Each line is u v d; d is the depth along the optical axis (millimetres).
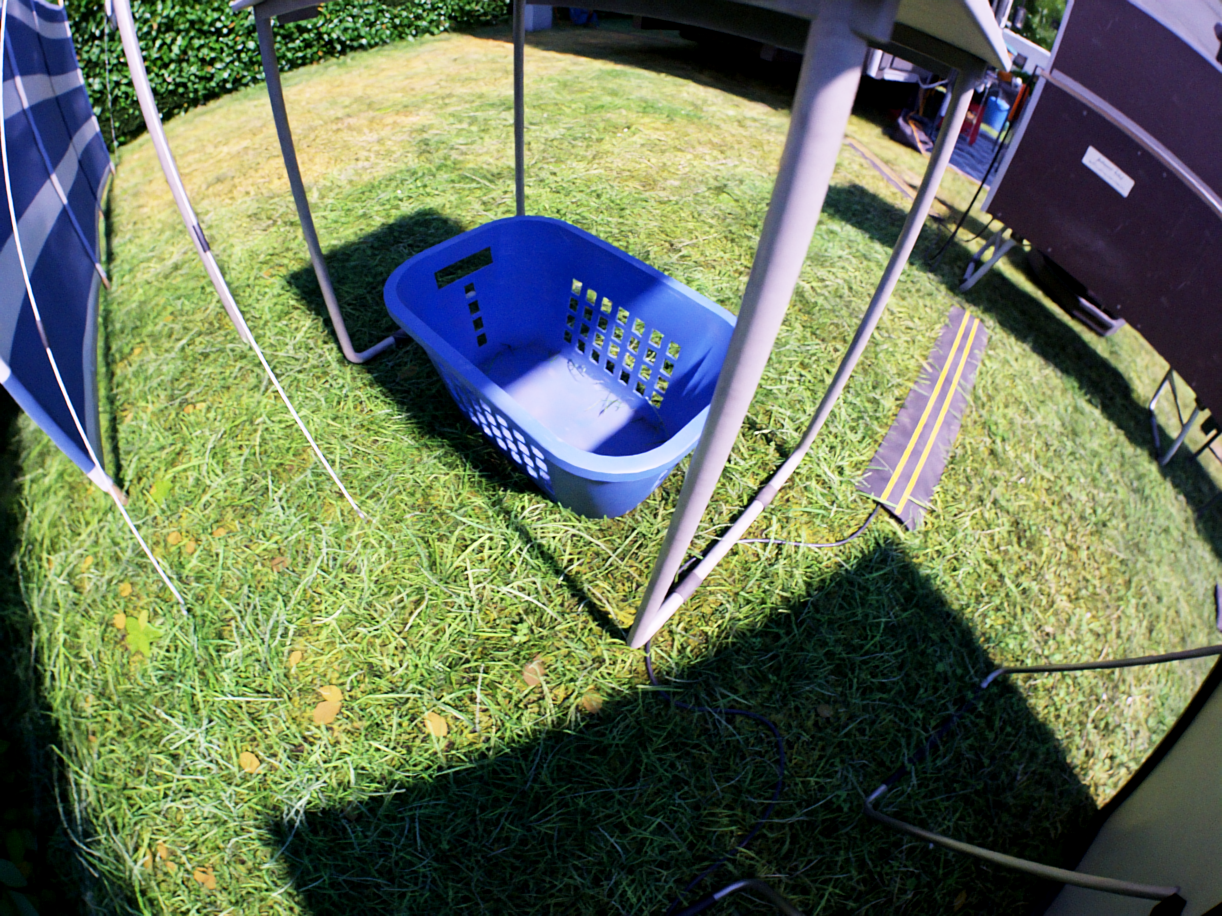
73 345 659
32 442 675
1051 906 287
